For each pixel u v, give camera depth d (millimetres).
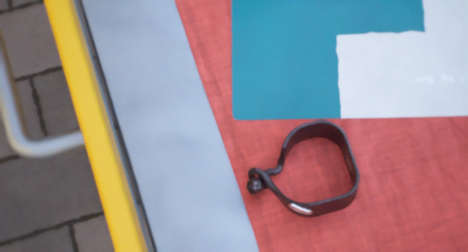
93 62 754
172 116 738
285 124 733
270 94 742
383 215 703
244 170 719
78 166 1274
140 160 725
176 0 777
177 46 762
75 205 1253
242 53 756
